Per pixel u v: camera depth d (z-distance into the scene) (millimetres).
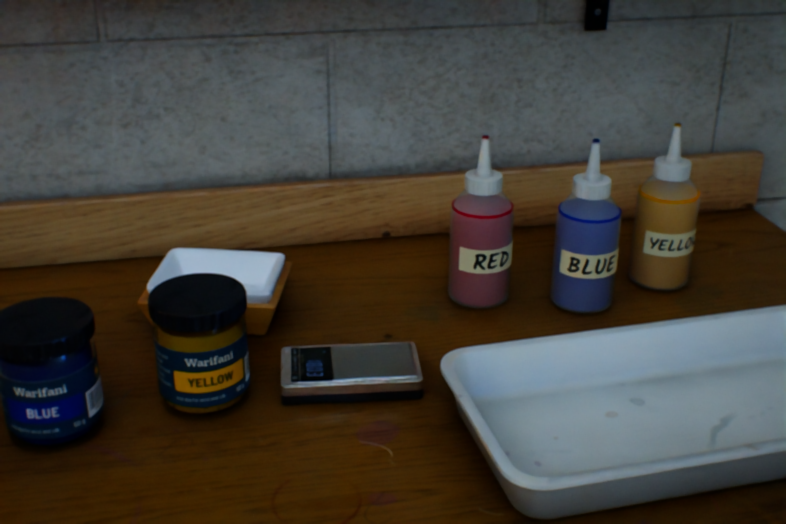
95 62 988
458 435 775
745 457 694
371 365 830
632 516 690
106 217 1037
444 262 1059
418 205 1104
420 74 1061
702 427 779
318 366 830
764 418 791
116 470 734
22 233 1026
